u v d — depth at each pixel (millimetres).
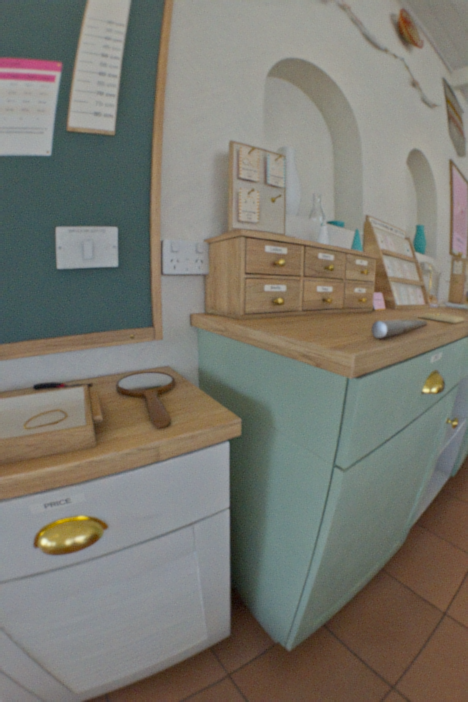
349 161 950
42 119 368
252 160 566
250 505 583
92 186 460
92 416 343
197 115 550
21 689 264
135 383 512
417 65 1054
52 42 318
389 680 442
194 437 370
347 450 350
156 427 377
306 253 617
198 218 622
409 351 396
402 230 1133
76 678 336
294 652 571
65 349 495
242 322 525
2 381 462
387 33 861
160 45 424
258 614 635
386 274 931
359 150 901
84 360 552
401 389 408
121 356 597
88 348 520
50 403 410
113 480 316
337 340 378
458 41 1036
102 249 496
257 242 538
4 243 398
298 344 376
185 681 487
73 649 326
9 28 261
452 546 852
